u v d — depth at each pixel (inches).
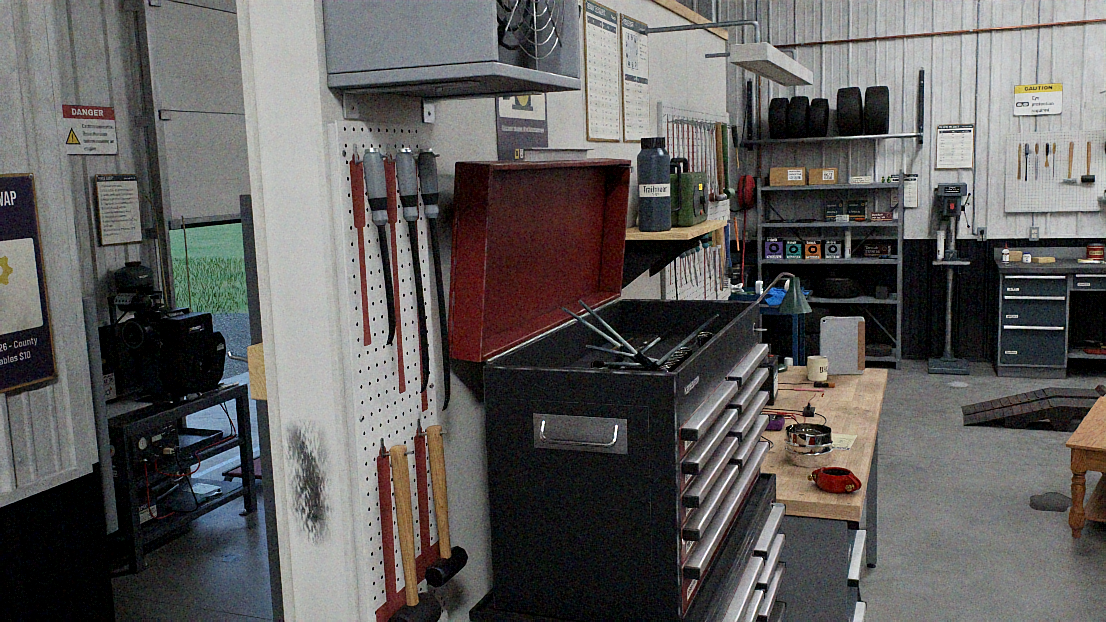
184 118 224.14
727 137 162.68
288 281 61.92
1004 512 197.77
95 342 105.52
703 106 157.04
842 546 106.34
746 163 356.84
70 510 101.29
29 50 95.28
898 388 304.56
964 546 181.58
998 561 174.44
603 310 98.74
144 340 194.58
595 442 69.29
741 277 338.23
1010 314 310.05
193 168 227.15
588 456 70.47
